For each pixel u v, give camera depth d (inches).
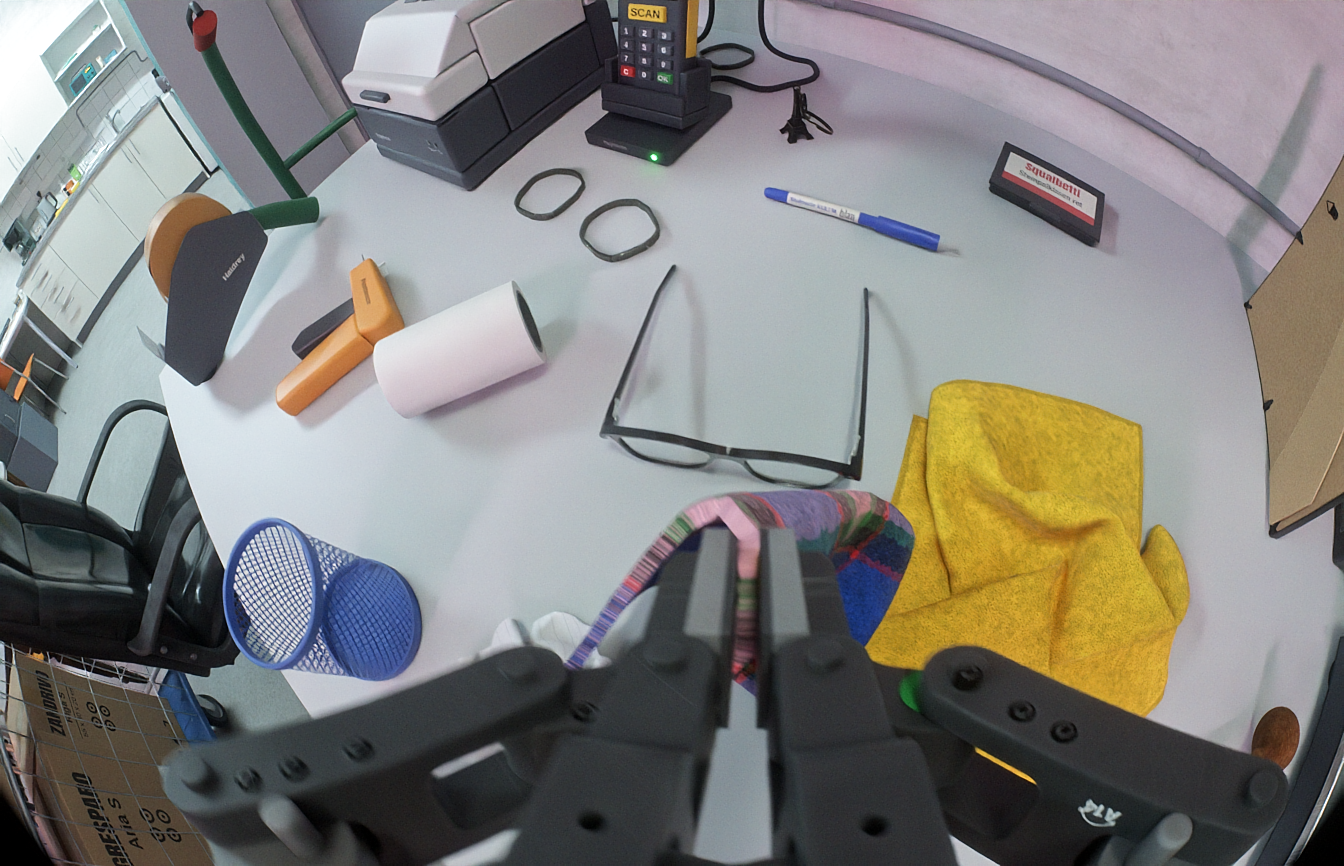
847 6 18.55
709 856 7.03
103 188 77.27
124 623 15.25
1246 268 11.97
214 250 14.66
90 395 70.85
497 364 12.50
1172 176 13.92
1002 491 9.07
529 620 10.42
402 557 11.48
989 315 12.90
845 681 2.09
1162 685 6.38
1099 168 15.62
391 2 43.72
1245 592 6.68
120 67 73.64
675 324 14.12
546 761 2.10
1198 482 8.93
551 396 13.45
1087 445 10.36
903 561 9.18
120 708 20.10
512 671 2.18
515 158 19.47
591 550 11.18
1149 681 6.65
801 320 13.65
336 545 11.78
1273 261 11.37
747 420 12.38
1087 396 11.11
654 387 13.19
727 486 11.59
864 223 14.88
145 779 14.62
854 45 20.60
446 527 11.83
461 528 11.78
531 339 12.64
